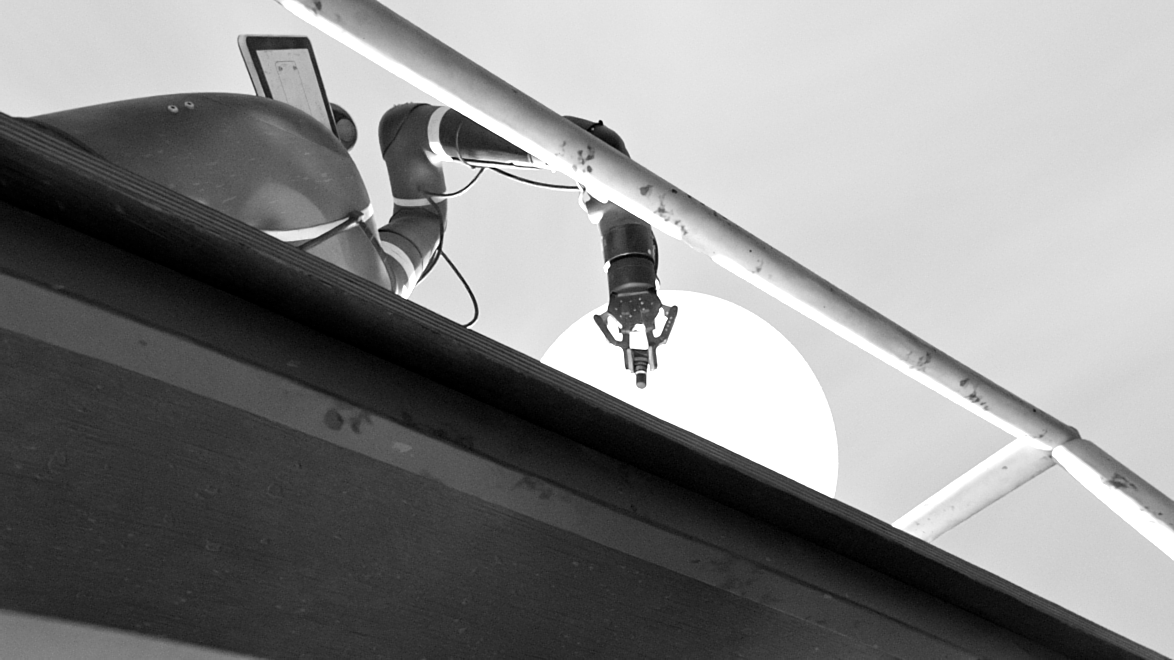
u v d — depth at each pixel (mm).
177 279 233
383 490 319
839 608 317
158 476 311
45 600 375
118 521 333
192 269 239
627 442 297
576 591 377
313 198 513
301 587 373
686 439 304
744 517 324
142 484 315
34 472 308
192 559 355
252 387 225
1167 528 586
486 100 468
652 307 738
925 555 353
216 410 284
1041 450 714
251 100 482
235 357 218
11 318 207
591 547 349
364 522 335
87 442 296
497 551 351
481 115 478
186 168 413
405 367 268
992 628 383
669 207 522
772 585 304
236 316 234
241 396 228
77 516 329
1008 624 394
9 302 203
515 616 394
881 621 323
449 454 247
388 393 247
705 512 306
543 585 373
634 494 285
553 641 414
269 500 324
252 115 472
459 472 254
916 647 339
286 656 424
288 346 236
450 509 328
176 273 236
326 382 232
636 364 721
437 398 262
